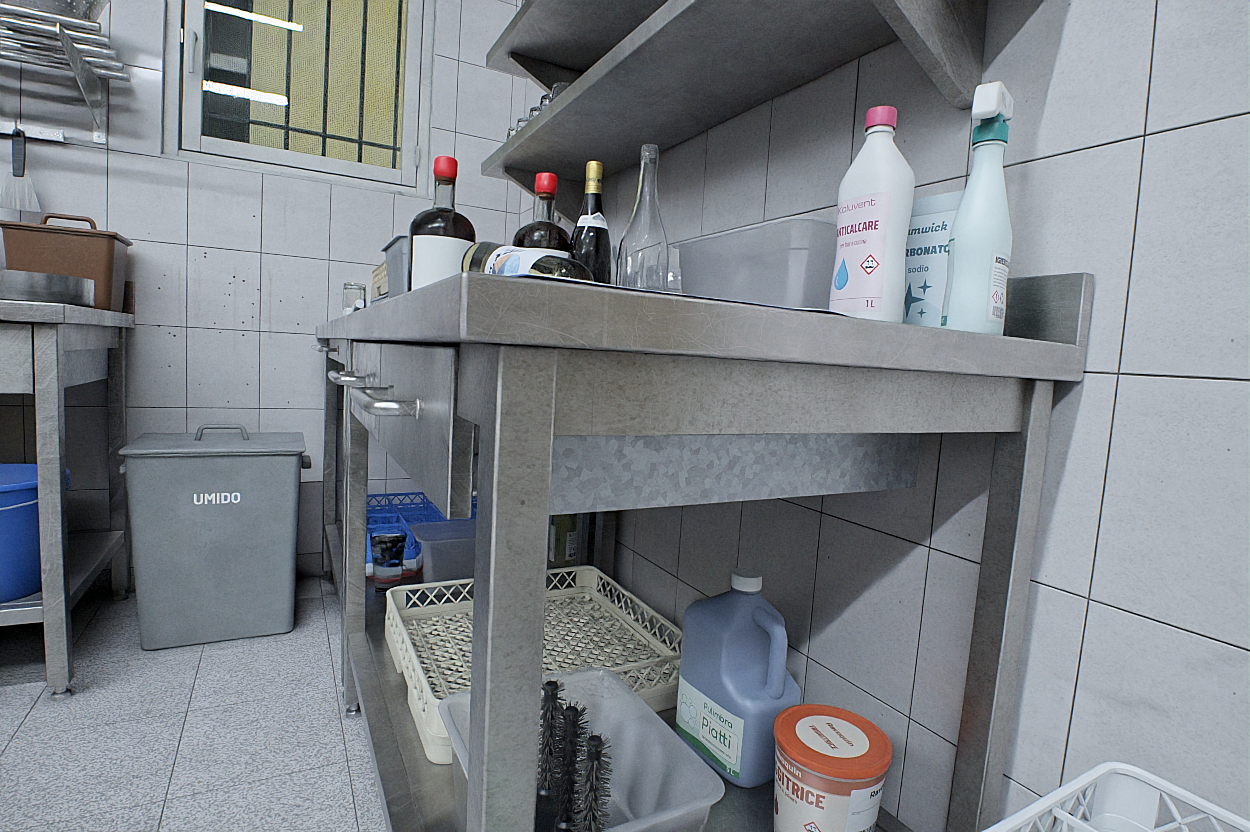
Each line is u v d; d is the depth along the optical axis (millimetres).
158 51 1811
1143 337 644
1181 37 612
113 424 1808
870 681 948
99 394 1836
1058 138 717
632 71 1065
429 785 885
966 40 771
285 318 2052
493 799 420
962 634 819
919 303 768
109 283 1649
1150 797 575
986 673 724
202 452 1570
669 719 1090
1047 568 727
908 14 718
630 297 407
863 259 723
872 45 925
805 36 914
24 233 1542
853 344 509
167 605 1586
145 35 1792
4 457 1742
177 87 1871
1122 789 592
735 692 920
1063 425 714
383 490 2261
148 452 1514
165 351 1903
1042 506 733
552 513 567
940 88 787
